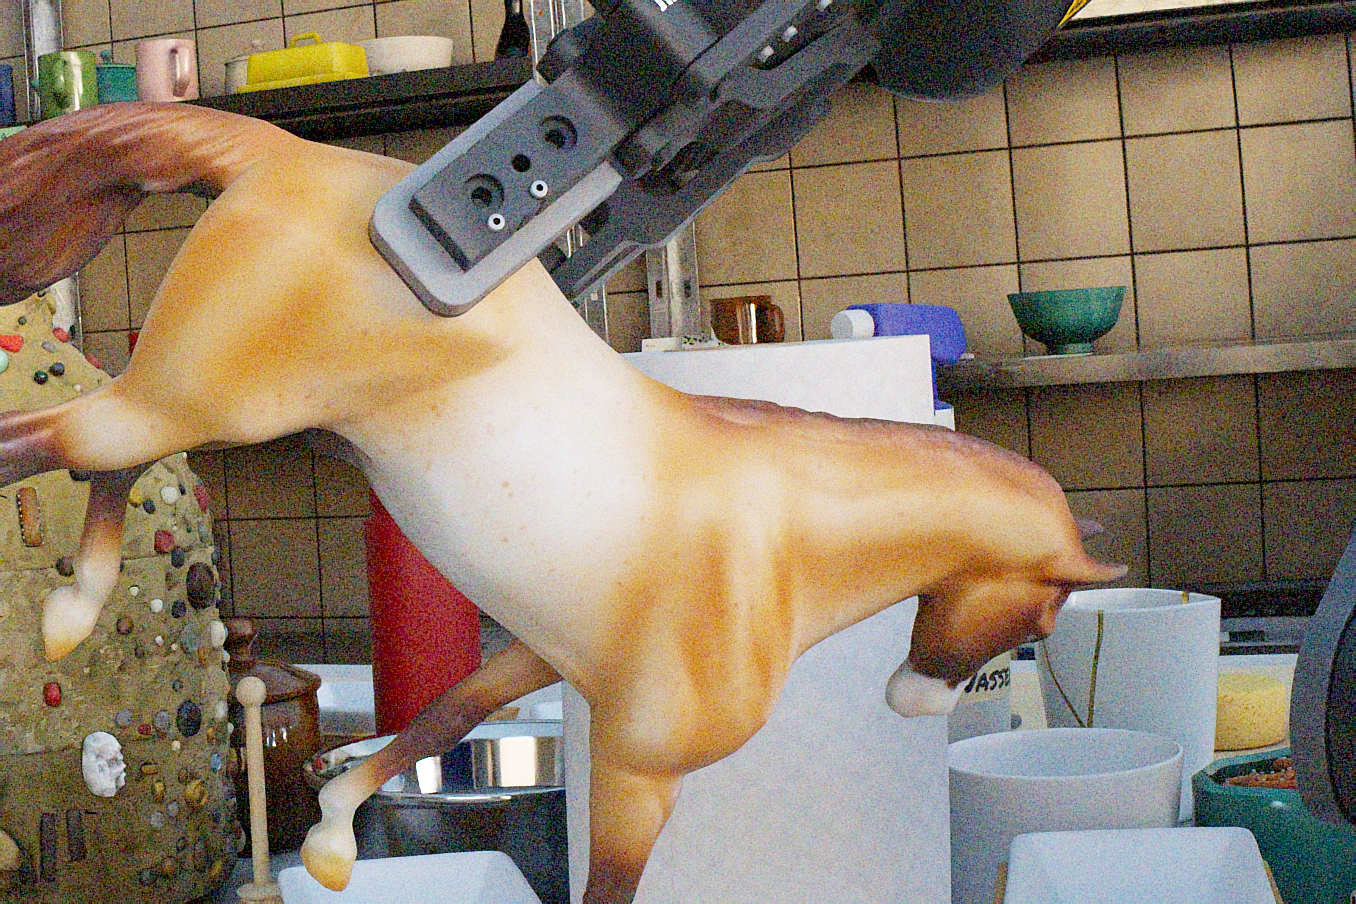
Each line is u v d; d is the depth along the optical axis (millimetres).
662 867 631
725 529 358
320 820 1042
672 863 628
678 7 326
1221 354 2223
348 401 355
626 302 3039
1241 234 2602
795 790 613
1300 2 2338
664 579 361
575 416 353
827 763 613
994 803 778
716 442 363
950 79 393
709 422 365
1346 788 503
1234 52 2600
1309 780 510
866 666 616
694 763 371
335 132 3251
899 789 619
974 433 2788
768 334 2683
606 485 355
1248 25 2576
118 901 881
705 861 622
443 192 336
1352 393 2530
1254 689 1018
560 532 355
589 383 356
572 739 670
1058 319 2499
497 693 401
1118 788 756
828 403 616
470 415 352
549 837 840
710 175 400
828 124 2885
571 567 358
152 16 3427
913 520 365
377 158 368
